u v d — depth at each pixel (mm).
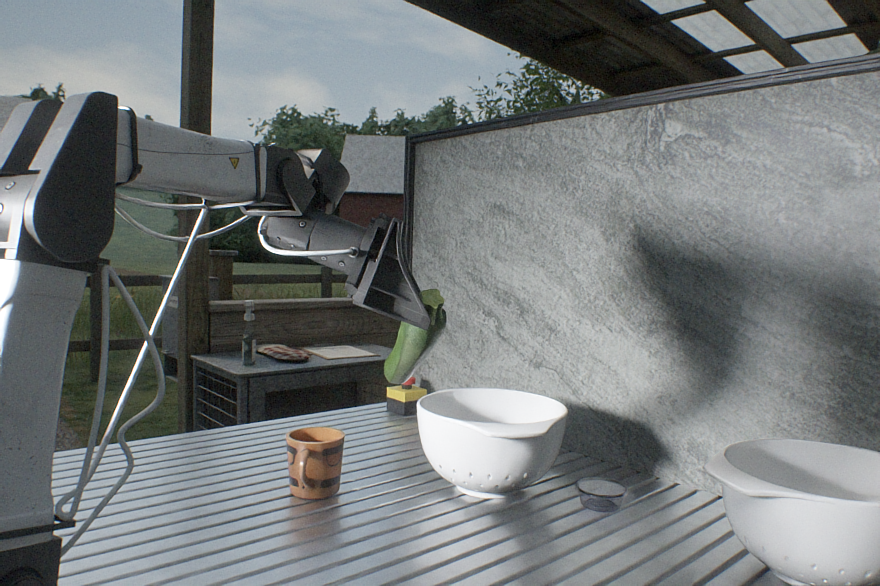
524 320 1312
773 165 932
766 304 945
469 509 929
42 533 430
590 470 1116
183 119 2325
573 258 1216
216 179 575
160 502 908
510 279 1339
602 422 1172
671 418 1067
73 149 425
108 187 452
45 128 465
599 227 1170
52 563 437
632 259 1119
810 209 895
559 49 3984
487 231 1387
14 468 419
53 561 438
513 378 1338
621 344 1139
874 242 833
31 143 456
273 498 945
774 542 679
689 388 1042
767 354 945
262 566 736
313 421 1381
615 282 1146
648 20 3452
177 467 1057
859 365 850
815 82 884
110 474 1008
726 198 988
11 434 417
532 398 1101
